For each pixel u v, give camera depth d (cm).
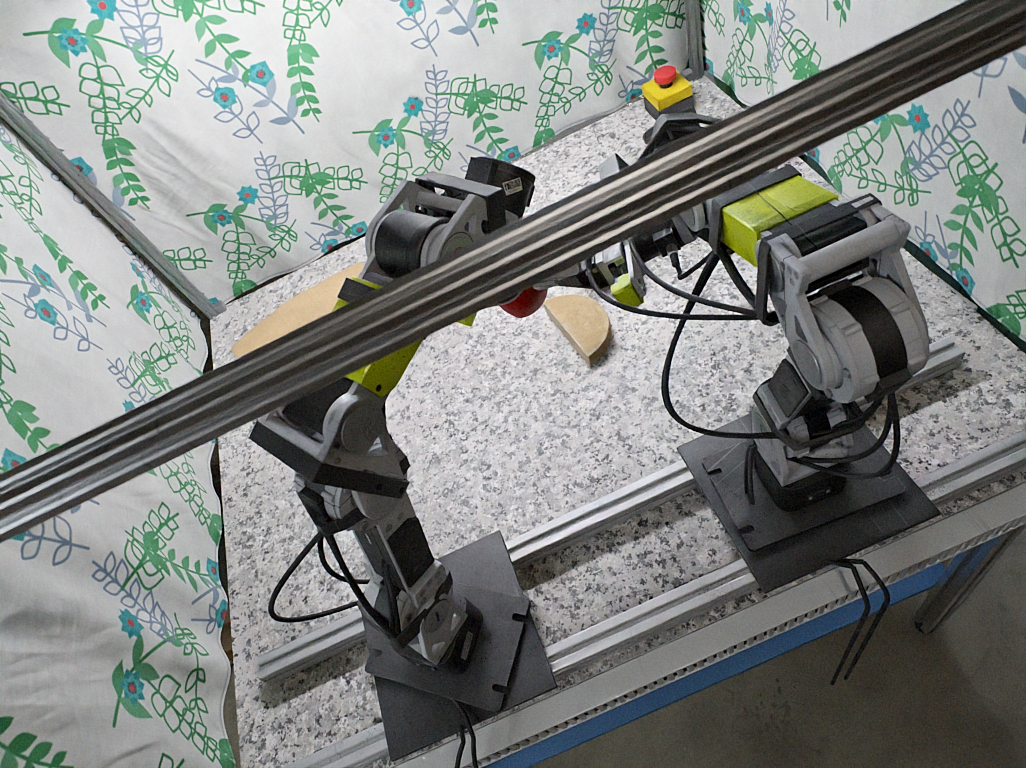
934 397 81.5
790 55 100.1
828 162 104.1
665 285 57.5
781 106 26.8
